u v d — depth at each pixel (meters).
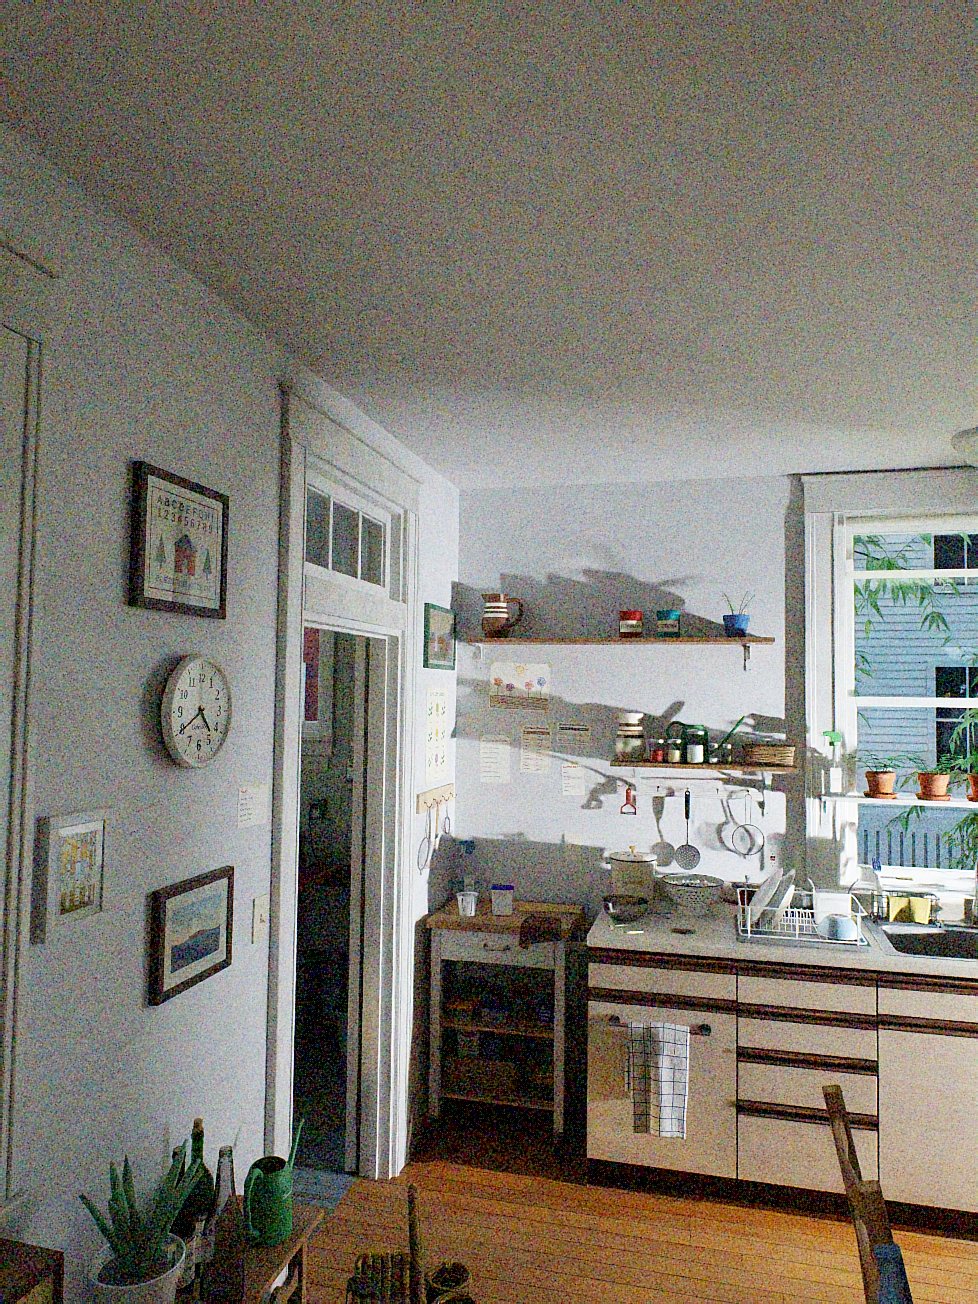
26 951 1.512
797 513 3.797
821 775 3.703
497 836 4.043
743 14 1.240
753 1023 3.123
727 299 2.132
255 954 2.325
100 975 1.739
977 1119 2.937
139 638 1.856
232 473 2.214
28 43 1.313
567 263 1.964
